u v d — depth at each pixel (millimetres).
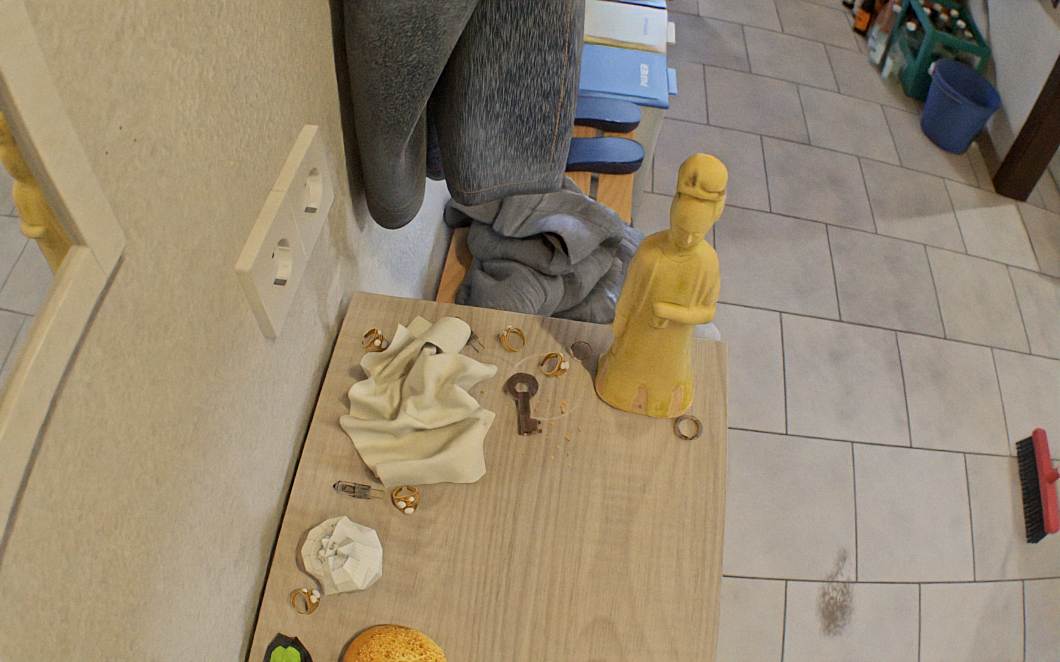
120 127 280
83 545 284
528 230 1026
